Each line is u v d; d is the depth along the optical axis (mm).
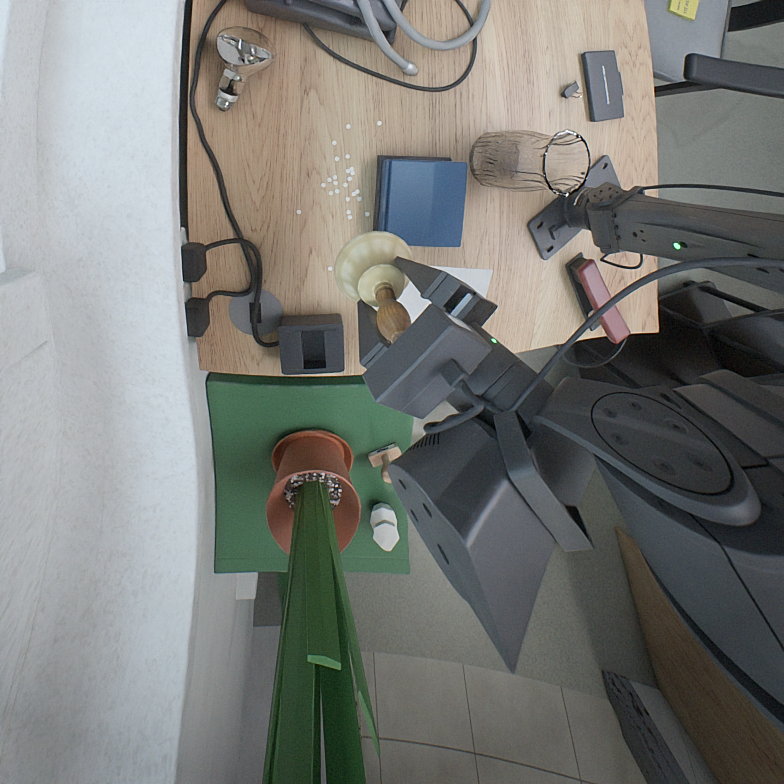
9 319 223
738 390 181
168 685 291
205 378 708
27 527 237
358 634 1196
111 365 309
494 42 600
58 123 325
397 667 1192
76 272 316
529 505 184
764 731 979
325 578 426
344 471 578
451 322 222
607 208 436
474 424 217
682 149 1317
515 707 1189
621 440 171
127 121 325
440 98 594
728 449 166
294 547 472
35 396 238
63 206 320
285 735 353
